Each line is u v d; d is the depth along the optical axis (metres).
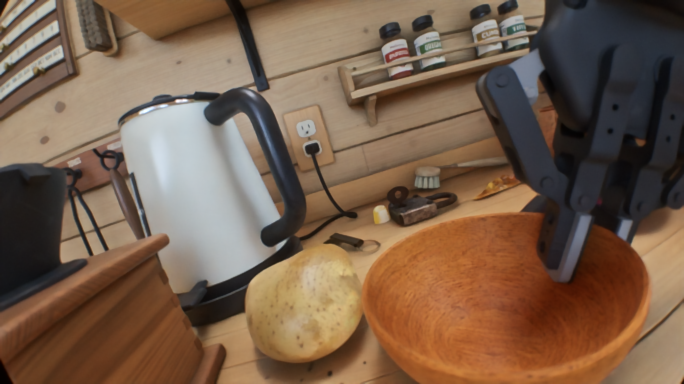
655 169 0.087
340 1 0.452
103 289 0.107
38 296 0.078
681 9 0.059
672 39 0.072
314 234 0.412
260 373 0.153
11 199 0.079
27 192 0.087
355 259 0.279
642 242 0.152
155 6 0.340
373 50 0.476
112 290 0.112
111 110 0.434
